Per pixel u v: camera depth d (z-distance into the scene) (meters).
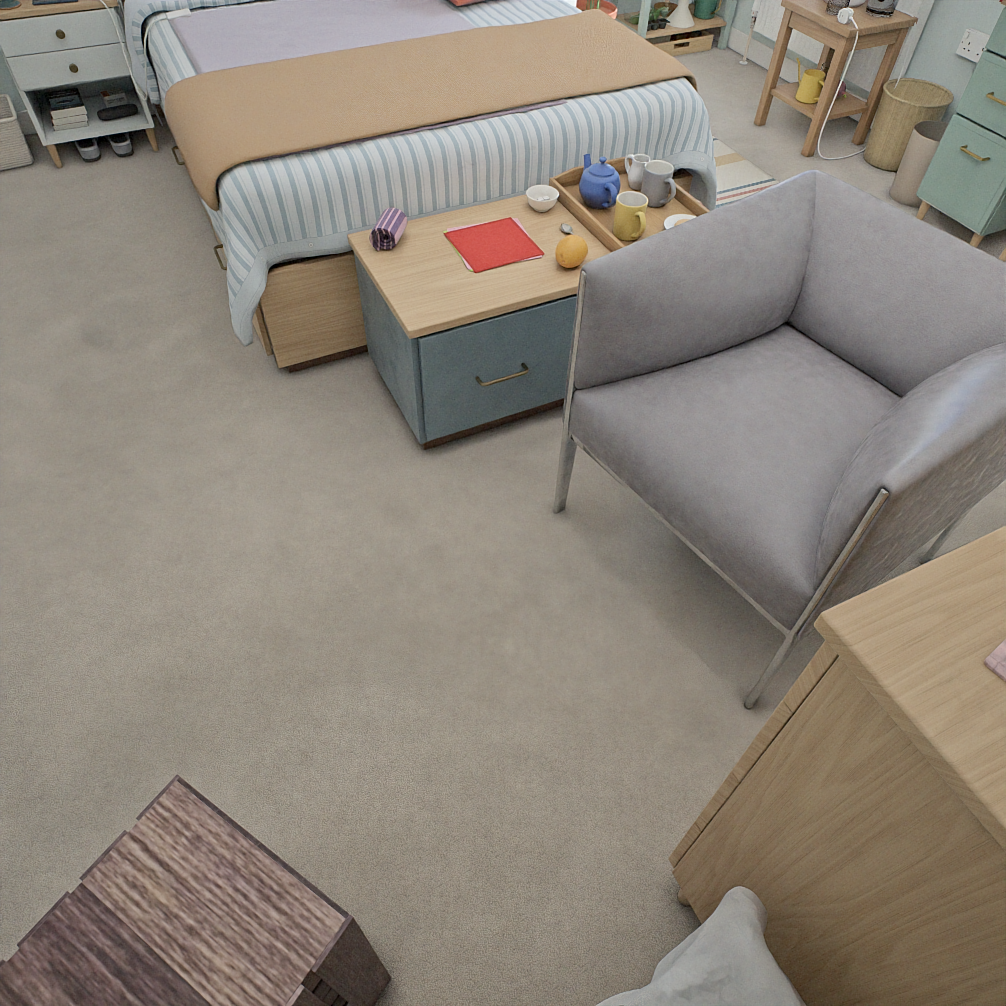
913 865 0.685
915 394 1.268
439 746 1.519
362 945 0.980
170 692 1.582
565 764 1.501
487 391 1.927
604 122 2.078
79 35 2.729
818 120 3.113
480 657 1.651
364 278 1.948
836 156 3.245
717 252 1.470
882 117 3.061
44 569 1.775
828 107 3.082
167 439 2.060
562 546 1.853
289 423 2.111
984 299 1.385
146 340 2.334
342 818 1.425
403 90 2.051
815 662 0.724
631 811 1.445
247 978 0.838
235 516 1.891
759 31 3.707
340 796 1.451
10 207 2.824
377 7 2.527
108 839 1.392
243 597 1.737
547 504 1.939
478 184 2.020
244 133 1.859
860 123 3.264
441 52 2.233
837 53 2.932
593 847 1.401
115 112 3.033
